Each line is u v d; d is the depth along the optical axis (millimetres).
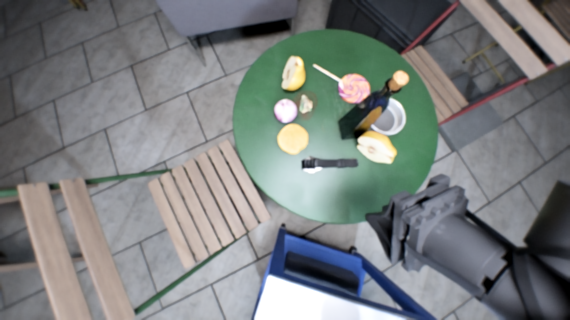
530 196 1198
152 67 1334
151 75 1320
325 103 529
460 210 190
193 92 1298
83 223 453
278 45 566
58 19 1415
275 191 476
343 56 563
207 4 894
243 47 1381
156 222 1116
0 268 696
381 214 231
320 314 426
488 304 136
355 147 505
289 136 468
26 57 1338
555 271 110
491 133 1285
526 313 114
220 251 734
